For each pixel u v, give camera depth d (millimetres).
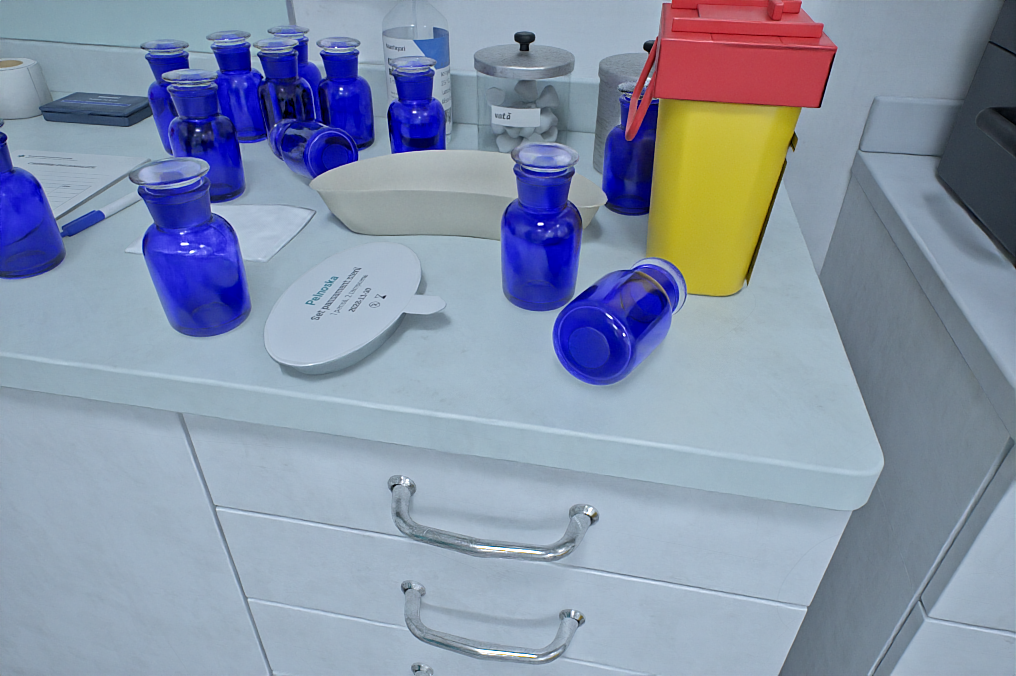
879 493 621
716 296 514
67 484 553
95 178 675
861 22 720
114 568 615
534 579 507
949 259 566
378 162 621
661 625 509
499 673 592
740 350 457
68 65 901
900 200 665
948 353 526
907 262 611
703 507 431
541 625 539
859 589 640
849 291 764
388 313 449
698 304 504
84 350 447
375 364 439
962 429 493
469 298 507
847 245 790
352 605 575
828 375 435
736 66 405
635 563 475
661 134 453
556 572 497
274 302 499
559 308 497
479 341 461
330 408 415
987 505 455
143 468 521
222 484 514
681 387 424
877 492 625
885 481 611
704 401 413
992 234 605
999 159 593
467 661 591
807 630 769
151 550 586
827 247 864
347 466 475
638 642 527
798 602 465
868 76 747
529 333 470
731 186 455
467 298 507
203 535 558
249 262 548
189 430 485
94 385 444
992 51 626
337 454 469
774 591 463
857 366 712
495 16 784
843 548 691
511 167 633
